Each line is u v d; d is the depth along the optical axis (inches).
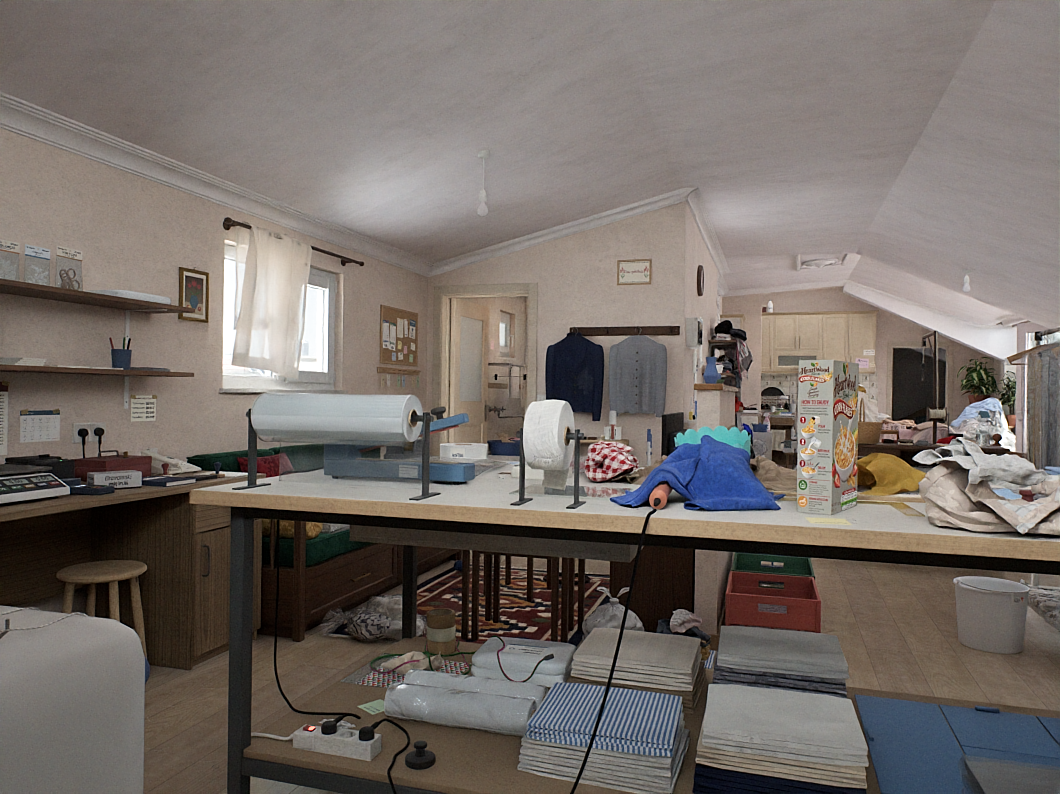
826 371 62.47
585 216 238.22
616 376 237.05
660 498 63.65
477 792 67.48
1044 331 163.25
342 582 152.33
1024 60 131.61
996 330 418.28
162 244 147.34
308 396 72.40
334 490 73.79
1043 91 138.76
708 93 158.24
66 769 13.78
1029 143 160.91
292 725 80.24
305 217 186.25
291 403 72.11
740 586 151.73
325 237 199.25
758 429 390.82
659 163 204.18
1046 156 163.50
